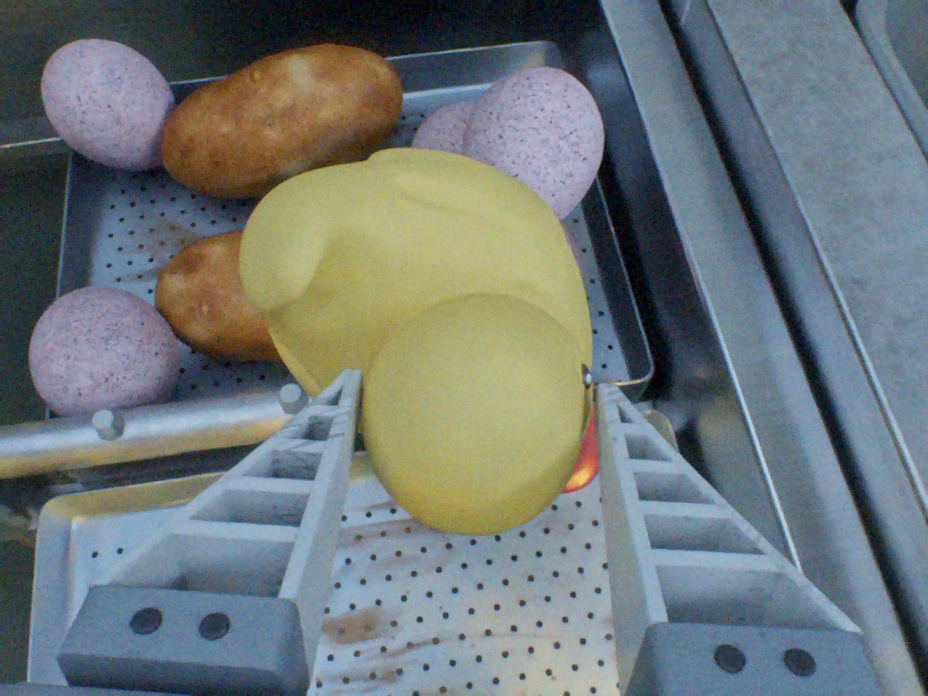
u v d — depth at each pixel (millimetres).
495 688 311
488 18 530
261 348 340
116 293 322
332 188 182
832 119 294
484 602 326
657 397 363
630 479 148
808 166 284
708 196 315
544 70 315
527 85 306
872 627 240
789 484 261
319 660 316
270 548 132
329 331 193
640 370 361
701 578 131
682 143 327
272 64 373
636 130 341
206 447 296
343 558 334
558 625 322
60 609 318
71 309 307
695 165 322
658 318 347
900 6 344
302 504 143
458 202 191
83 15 477
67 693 103
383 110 391
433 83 449
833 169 284
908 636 243
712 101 333
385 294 188
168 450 294
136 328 309
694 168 321
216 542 132
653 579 126
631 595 131
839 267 265
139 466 339
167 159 384
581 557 335
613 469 154
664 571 130
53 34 485
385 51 542
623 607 137
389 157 196
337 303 189
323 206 177
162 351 316
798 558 250
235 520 147
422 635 320
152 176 426
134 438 290
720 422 293
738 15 320
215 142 371
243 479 144
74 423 292
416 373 161
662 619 119
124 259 402
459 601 326
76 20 479
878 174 283
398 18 518
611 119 374
